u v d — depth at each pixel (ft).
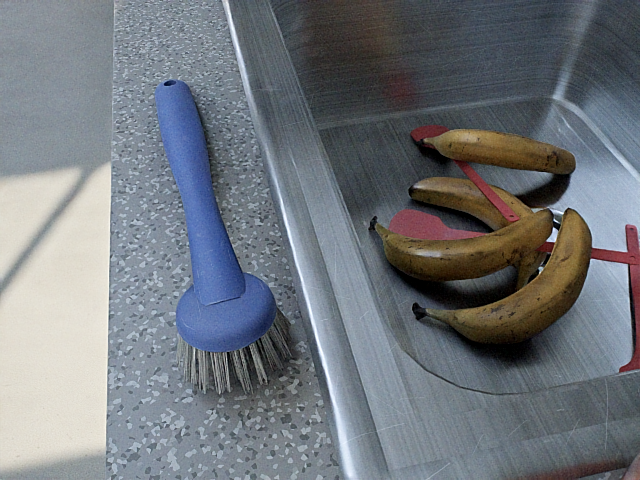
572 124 2.300
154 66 1.520
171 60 1.540
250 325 0.825
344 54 2.142
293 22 2.013
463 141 1.949
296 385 0.897
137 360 0.928
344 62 2.161
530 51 2.293
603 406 0.863
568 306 1.555
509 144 1.910
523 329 1.535
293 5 1.981
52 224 5.412
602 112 2.237
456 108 2.369
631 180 2.076
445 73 2.275
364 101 2.277
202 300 0.860
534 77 2.369
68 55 7.445
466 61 2.262
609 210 1.974
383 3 2.056
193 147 1.152
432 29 2.153
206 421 0.858
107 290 4.888
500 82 2.351
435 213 1.968
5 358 4.450
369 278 1.031
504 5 2.154
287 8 1.972
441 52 2.217
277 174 1.209
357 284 1.020
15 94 6.856
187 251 1.084
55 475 3.850
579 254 1.598
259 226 1.127
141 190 1.198
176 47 1.585
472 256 1.643
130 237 1.109
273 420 0.859
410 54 2.196
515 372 1.560
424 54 2.208
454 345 1.618
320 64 2.146
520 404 0.865
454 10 2.126
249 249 1.087
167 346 0.946
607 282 1.765
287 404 0.876
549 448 0.815
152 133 1.327
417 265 1.692
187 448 0.831
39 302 4.807
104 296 4.845
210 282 0.874
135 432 0.848
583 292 1.740
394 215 1.903
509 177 2.089
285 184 1.188
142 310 0.994
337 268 1.044
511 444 0.824
